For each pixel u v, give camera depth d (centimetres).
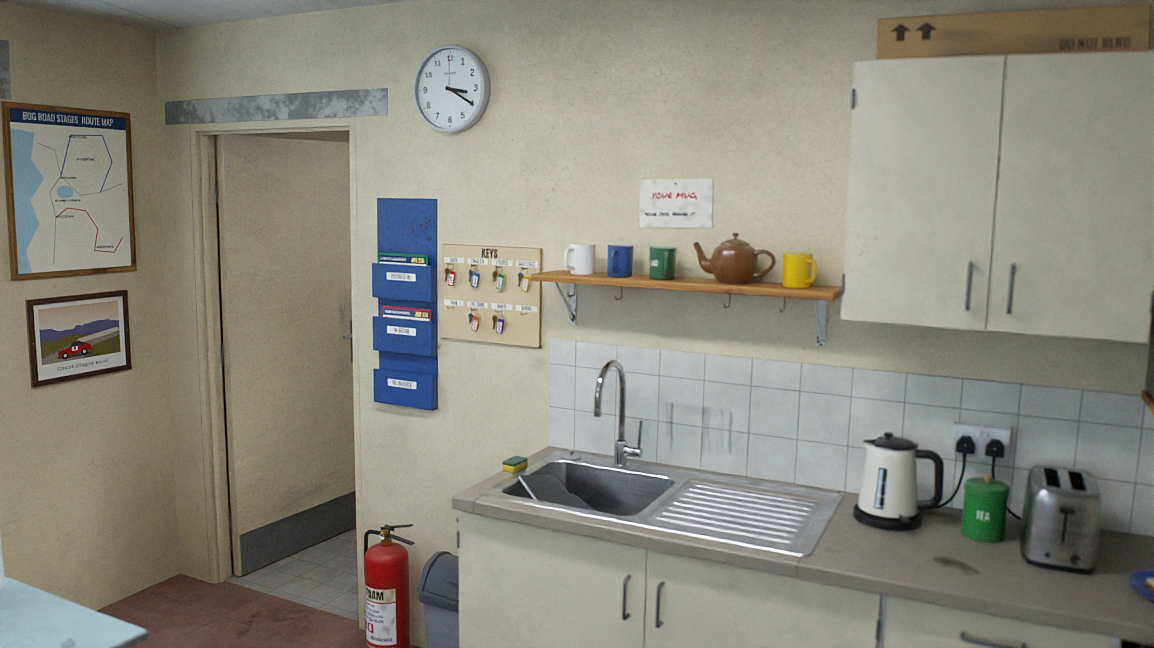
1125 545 217.9
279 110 340.6
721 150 265.1
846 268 222.7
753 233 263.7
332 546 437.5
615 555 231.3
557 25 284.2
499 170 300.1
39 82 323.3
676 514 238.5
